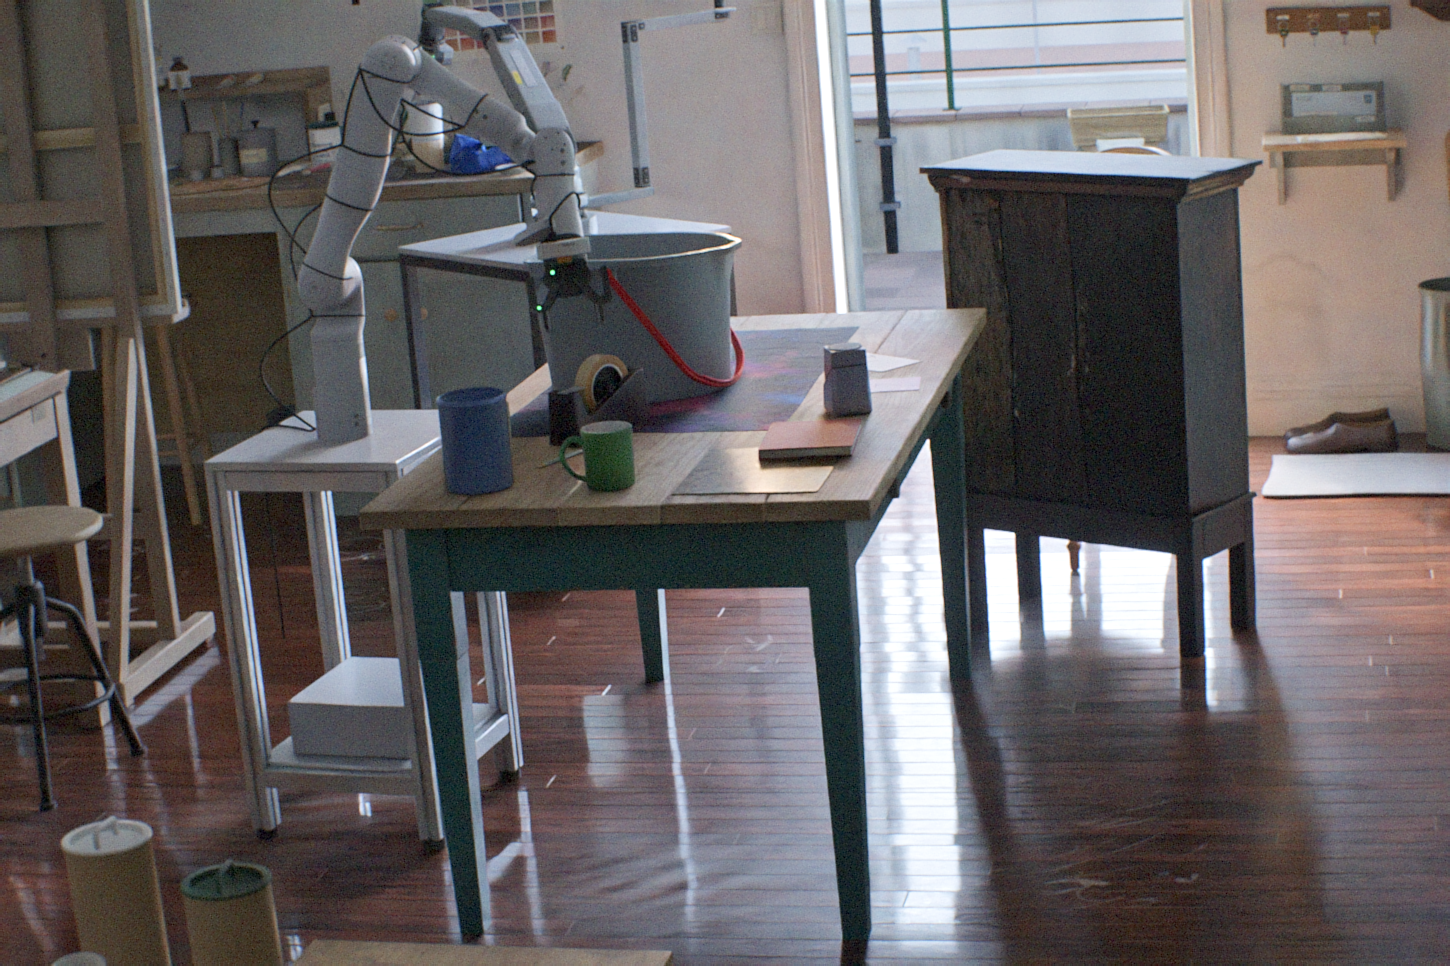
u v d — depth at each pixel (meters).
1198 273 5.397
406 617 4.706
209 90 7.510
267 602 6.484
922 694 5.458
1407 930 4.143
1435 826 4.546
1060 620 5.866
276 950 2.404
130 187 5.832
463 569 4.271
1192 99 7.321
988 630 5.838
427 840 4.812
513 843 4.825
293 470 4.701
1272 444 7.245
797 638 5.889
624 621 6.112
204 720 5.633
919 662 5.661
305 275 4.754
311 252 4.743
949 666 5.541
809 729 5.305
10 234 5.920
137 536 5.963
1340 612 5.758
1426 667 5.358
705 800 4.966
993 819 4.761
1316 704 5.203
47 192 5.876
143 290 5.872
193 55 7.717
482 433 4.221
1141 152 6.456
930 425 5.056
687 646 5.894
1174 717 5.201
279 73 7.639
